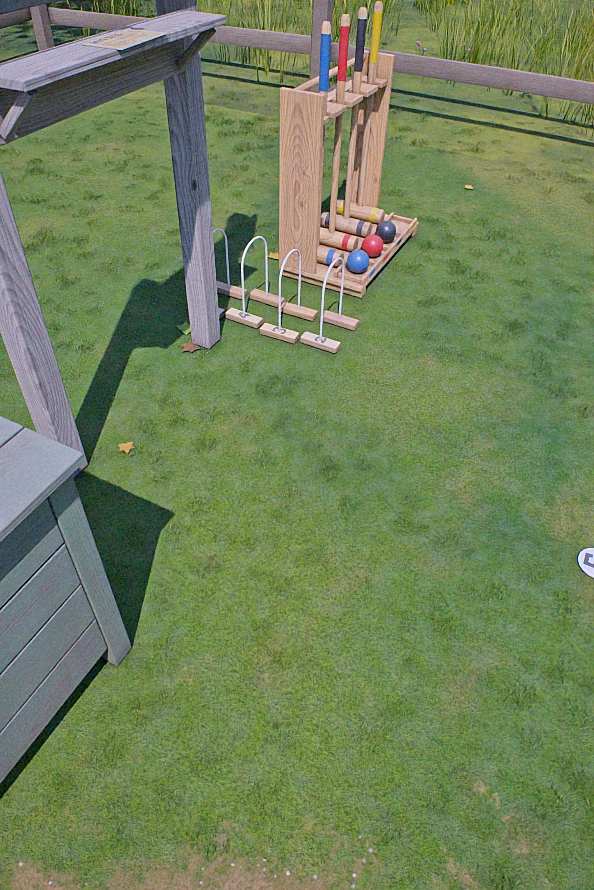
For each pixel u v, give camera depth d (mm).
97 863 1025
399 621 1364
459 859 1041
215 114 3747
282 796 1109
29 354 1339
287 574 1444
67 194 2892
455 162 3274
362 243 2374
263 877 1015
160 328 2130
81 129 3530
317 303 2260
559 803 1105
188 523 1542
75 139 3413
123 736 1176
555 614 1382
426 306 2263
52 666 1057
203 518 1554
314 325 2161
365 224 2483
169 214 2755
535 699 1243
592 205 2939
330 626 1352
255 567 1456
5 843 1041
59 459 884
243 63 4571
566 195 3012
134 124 3598
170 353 2031
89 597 1084
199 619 1357
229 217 2743
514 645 1327
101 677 1258
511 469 1695
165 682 1254
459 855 1045
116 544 1492
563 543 1521
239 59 4673
